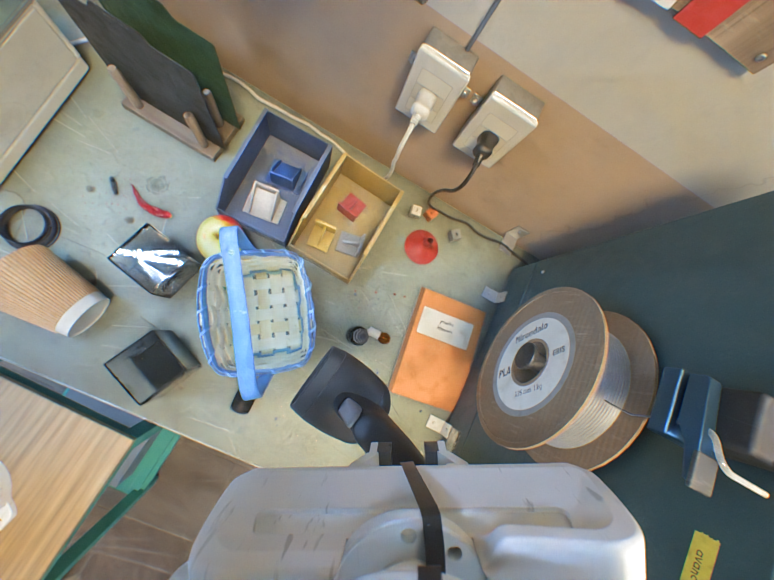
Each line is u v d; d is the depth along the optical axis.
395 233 0.686
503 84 0.417
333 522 0.158
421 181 0.720
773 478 0.230
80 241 0.557
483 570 0.127
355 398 0.322
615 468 0.327
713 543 0.240
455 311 0.688
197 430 0.566
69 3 0.422
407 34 0.431
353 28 0.458
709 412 0.234
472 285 0.713
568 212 0.598
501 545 0.127
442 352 0.671
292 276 0.616
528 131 0.431
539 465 0.192
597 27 0.333
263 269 0.587
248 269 0.576
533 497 0.165
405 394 0.645
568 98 0.411
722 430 0.230
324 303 0.638
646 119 0.392
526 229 0.705
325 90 0.597
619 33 0.330
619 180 0.487
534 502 0.162
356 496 0.172
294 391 0.608
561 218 0.622
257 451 0.583
